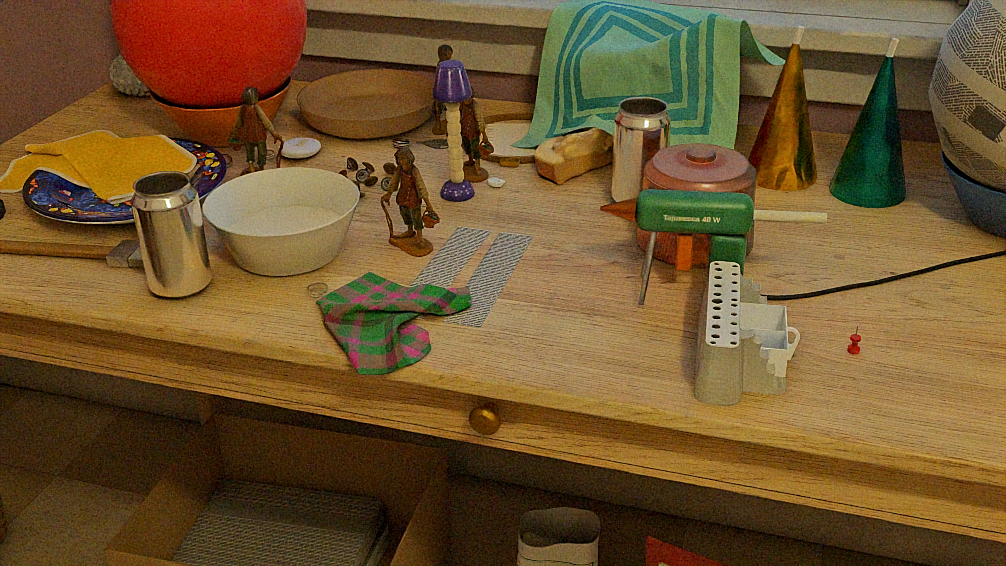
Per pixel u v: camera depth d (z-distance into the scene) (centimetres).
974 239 124.0
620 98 143.4
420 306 111.0
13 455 213.4
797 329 108.9
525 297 115.1
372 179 137.6
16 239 128.5
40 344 125.1
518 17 153.1
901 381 101.1
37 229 130.6
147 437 217.4
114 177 139.1
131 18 136.6
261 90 144.5
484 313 112.5
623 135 127.1
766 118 135.2
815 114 153.7
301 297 116.0
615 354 105.8
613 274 118.9
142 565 162.0
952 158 121.8
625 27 147.4
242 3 135.8
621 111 127.3
